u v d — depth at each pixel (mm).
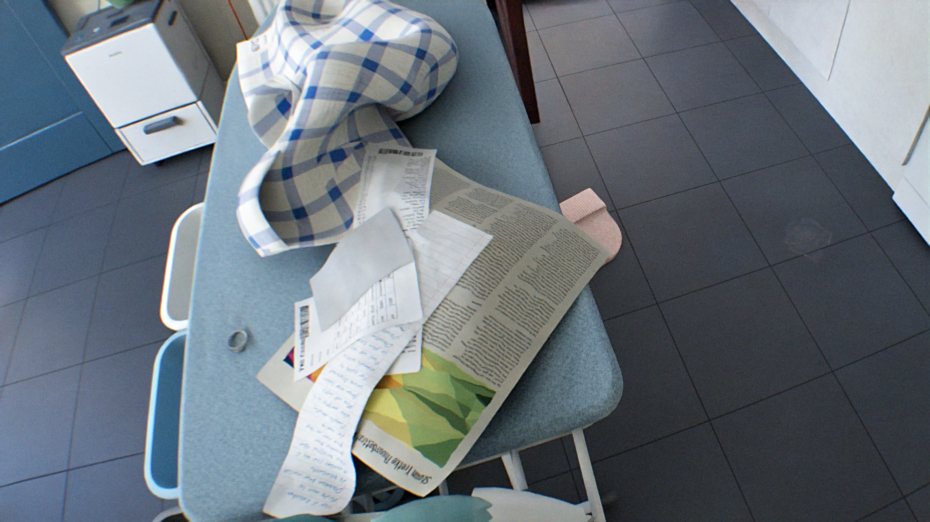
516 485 1147
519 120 641
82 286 1572
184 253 1148
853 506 1222
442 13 786
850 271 1626
